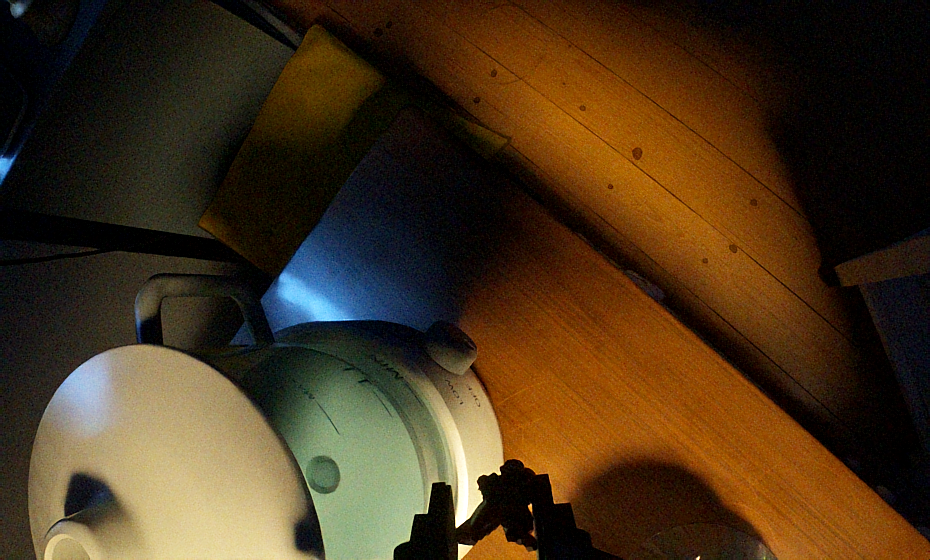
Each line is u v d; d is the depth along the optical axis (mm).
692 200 1228
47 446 275
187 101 910
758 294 1183
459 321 474
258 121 952
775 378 1167
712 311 1209
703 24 1231
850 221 1134
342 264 505
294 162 921
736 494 410
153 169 946
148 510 240
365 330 391
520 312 460
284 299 521
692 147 1231
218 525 235
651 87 1260
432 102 908
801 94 1169
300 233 910
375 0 1459
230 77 943
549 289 455
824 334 1142
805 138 1165
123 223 970
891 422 1096
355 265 502
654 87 1258
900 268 732
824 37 1157
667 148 1246
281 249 933
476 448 385
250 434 242
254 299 371
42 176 792
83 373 273
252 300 370
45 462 274
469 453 373
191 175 1021
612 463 436
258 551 234
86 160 834
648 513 427
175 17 794
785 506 399
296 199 924
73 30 705
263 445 241
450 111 904
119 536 227
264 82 1006
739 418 412
